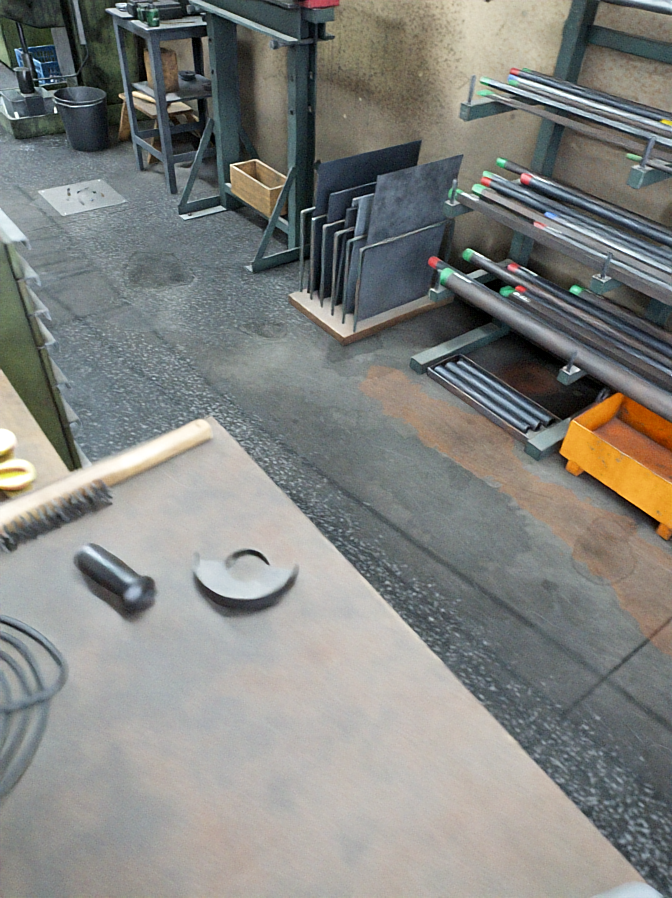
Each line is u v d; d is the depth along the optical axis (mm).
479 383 2380
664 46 1837
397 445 2183
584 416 2067
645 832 1370
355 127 3002
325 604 727
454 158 2368
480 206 2024
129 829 560
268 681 659
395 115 2780
